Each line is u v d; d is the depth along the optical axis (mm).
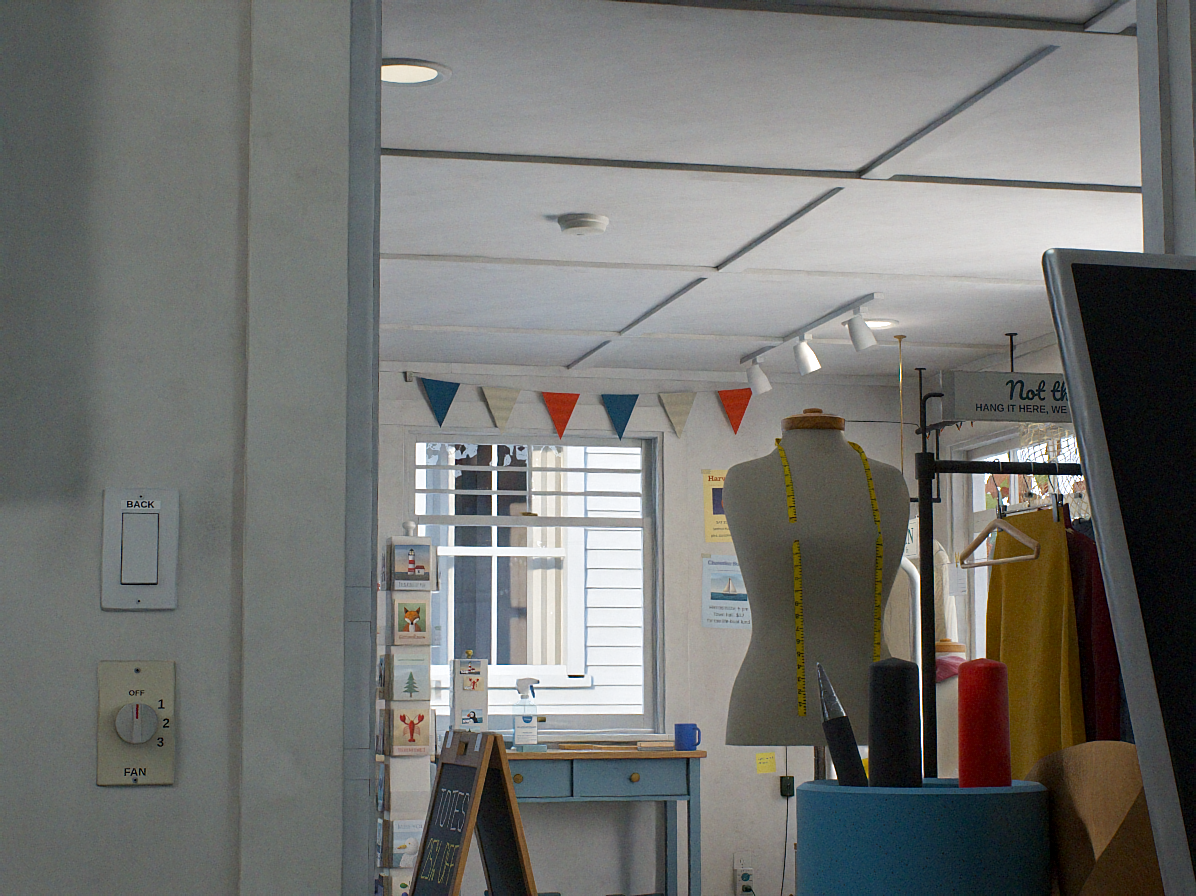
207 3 2138
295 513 2086
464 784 6290
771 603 4599
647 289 6822
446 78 4411
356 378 2130
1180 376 496
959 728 710
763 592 4605
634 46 4229
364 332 2136
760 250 6142
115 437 2075
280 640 2071
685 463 8522
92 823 2033
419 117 4753
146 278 2097
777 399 8650
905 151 5007
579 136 4921
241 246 2120
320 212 2122
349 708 2095
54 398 2066
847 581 4579
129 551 2059
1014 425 7957
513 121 4789
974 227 5908
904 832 673
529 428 8409
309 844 2056
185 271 2106
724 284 6740
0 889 2009
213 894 2050
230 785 2064
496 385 8409
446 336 7730
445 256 6280
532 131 4875
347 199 2130
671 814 8308
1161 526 478
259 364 2094
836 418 4698
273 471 2086
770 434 8629
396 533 8246
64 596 2049
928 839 672
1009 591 4886
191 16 2133
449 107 4672
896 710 687
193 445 2090
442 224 5855
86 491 2064
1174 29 2402
